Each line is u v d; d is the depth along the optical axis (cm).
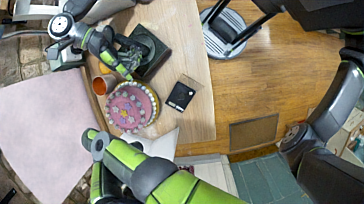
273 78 120.6
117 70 27.6
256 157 139.7
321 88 109.7
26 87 19.1
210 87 45.0
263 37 106.6
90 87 47.7
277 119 136.7
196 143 161.2
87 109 47.6
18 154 13.1
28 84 19.9
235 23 87.0
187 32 39.1
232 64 122.7
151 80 46.4
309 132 14.3
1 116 9.6
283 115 134.1
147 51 36.3
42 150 22.3
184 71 44.1
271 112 135.1
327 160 6.0
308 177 7.8
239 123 144.6
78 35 18.8
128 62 31.3
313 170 7.3
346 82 7.9
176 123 51.6
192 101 47.6
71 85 39.4
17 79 20.7
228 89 132.5
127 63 31.0
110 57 24.8
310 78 109.8
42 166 20.4
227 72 126.3
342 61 9.0
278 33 100.9
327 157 6.9
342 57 9.1
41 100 25.1
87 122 46.4
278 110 132.8
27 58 24.5
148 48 36.5
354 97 6.5
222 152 162.9
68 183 28.0
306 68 106.9
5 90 11.3
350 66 6.6
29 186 12.7
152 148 49.1
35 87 22.7
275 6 28.8
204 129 51.2
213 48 97.3
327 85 105.0
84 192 44.4
